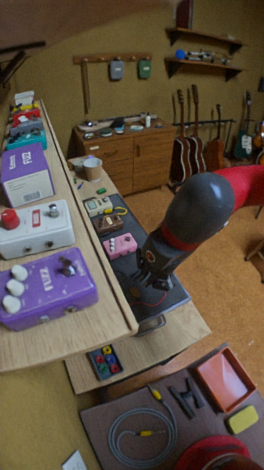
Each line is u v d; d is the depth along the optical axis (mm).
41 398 255
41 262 238
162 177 2206
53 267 233
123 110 1990
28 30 71
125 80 1790
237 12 1567
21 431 149
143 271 506
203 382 425
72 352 195
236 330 1225
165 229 356
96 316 227
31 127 619
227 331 1229
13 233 272
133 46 1590
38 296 205
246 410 343
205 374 451
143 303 632
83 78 1641
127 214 944
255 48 1952
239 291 1451
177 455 294
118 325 219
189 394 409
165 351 547
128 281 698
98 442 329
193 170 2353
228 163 2928
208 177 291
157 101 2056
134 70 1752
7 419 142
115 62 1583
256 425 315
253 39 1855
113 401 415
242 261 1659
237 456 212
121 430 355
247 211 2135
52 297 205
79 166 1243
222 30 1695
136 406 403
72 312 218
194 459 271
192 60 1709
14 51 138
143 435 337
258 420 324
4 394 168
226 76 2110
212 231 301
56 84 1586
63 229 279
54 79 1551
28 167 358
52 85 1578
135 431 352
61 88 1626
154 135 1831
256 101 2552
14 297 199
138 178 2085
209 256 1720
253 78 2262
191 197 292
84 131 1752
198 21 1569
